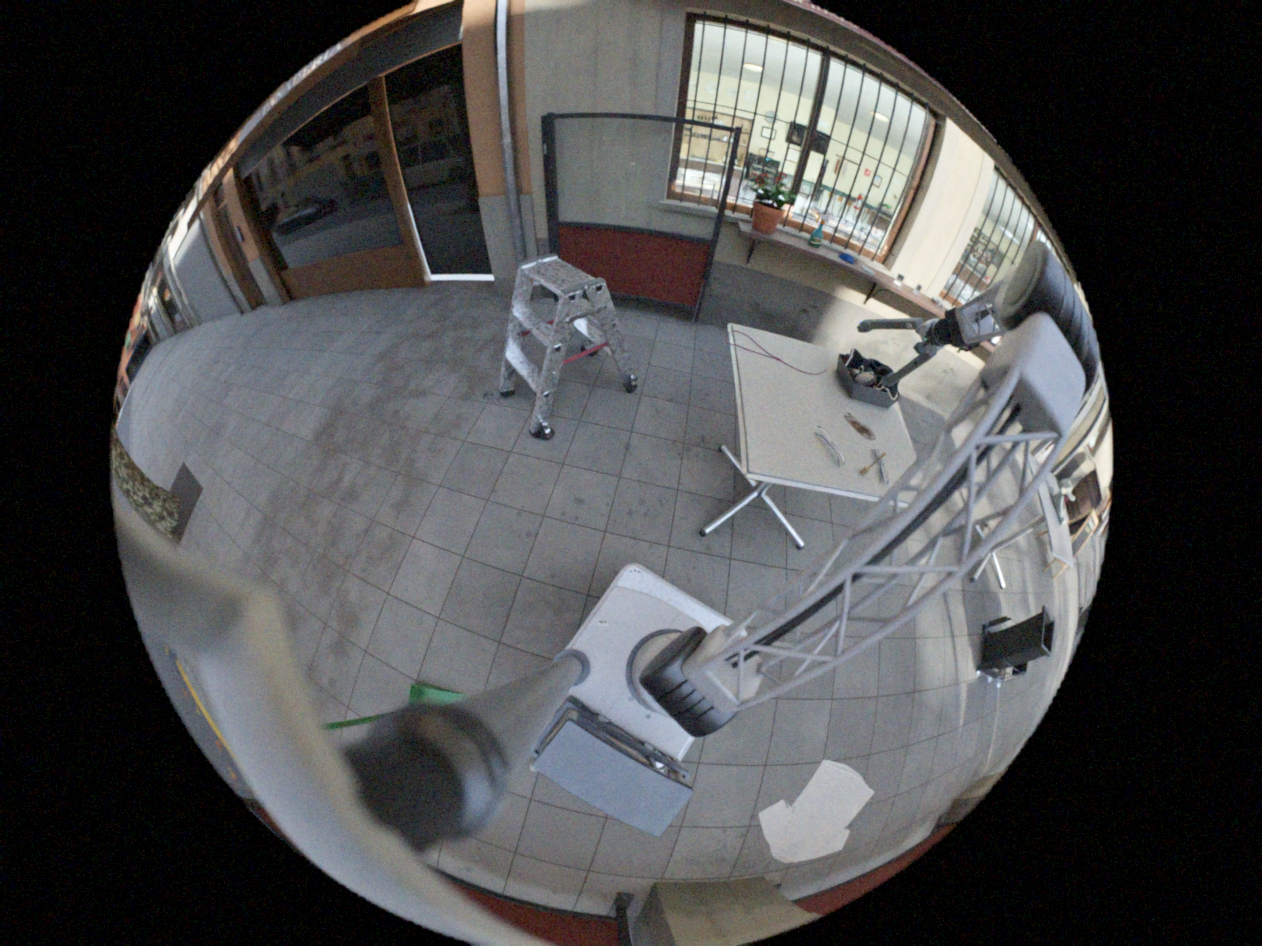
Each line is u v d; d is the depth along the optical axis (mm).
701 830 707
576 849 660
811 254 1440
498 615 1187
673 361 2081
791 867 508
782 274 1853
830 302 1882
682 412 1826
